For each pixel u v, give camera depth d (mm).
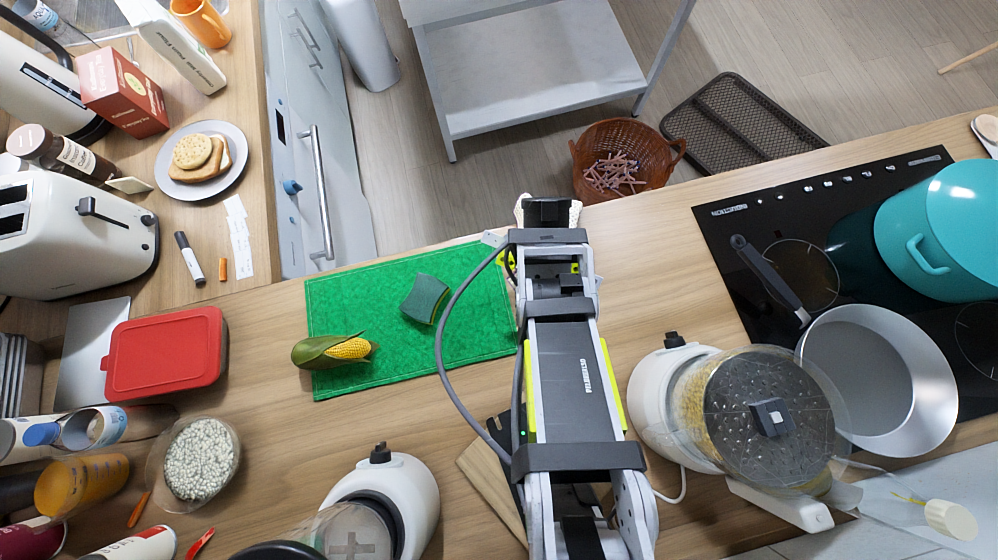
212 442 634
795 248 734
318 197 1020
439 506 609
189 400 690
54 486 583
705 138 1861
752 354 456
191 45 793
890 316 650
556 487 398
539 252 392
